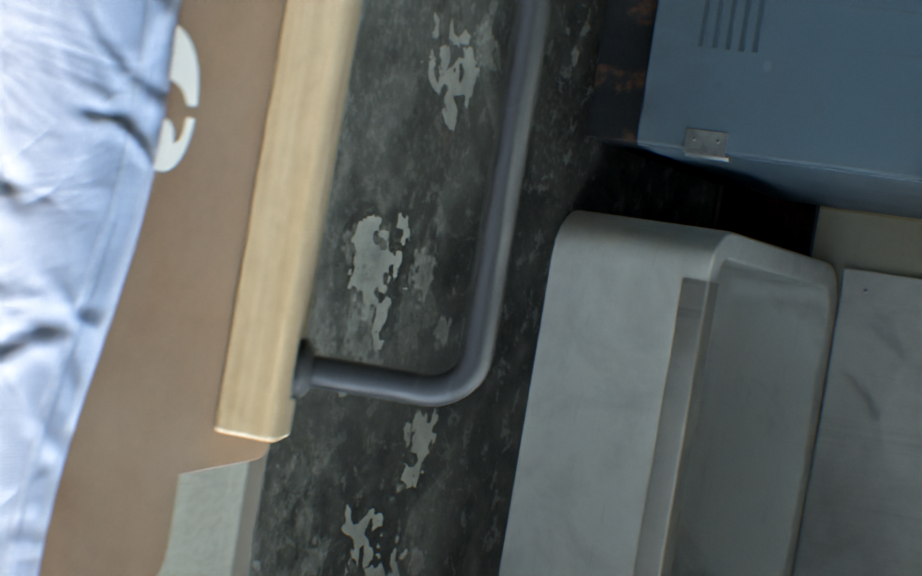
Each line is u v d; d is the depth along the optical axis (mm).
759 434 3345
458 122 2634
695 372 2828
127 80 545
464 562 2824
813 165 2749
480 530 2853
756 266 2994
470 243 2708
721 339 3377
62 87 523
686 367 2830
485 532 2867
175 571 614
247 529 646
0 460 521
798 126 2754
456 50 2603
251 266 605
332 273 2420
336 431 2478
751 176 3053
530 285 2881
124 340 563
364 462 2547
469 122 2659
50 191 525
